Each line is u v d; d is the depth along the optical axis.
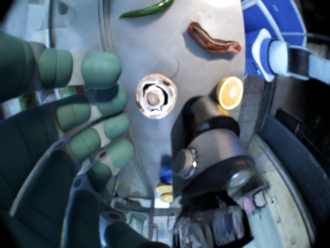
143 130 0.308
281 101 1.013
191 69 0.226
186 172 0.128
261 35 0.282
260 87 0.975
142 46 0.204
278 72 0.278
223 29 0.172
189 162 0.129
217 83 0.237
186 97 0.259
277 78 0.867
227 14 0.150
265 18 0.216
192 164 0.132
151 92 0.206
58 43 0.169
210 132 0.148
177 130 0.245
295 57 0.140
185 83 0.243
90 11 0.145
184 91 0.252
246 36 0.389
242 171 0.097
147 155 0.357
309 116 0.800
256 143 1.211
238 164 0.103
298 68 0.144
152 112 0.238
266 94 1.004
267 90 0.976
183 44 0.200
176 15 0.167
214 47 0.180
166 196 0.442
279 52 0.216
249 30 0.400
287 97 0.960
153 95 0.208
